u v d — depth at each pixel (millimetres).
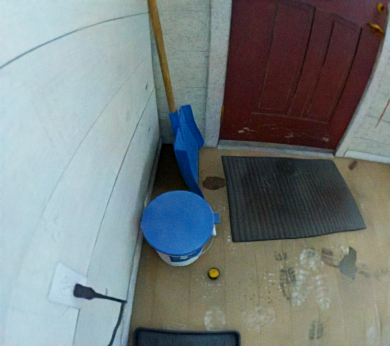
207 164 1144
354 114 932
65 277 277
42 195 242
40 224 237
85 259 365
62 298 259
